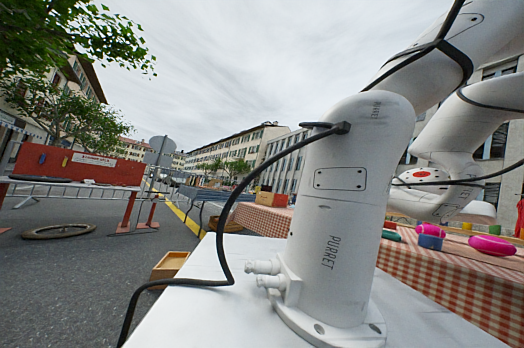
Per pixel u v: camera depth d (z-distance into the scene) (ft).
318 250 0.416
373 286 0.627
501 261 1.029
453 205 0.734
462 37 0.400
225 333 0.341
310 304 0.401
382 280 0.689
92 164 4.720
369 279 0.401
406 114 0.384
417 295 0.606
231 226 6.042
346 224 0.396
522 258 1.259
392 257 1.038
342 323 0.375
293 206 3.028
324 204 0.432
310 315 0.396
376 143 0.395
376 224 0.401
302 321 0.377
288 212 2.127
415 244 1.220
